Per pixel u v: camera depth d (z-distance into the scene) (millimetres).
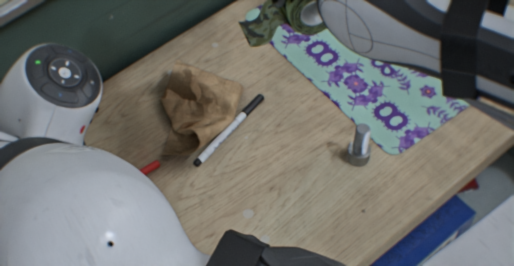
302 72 1195
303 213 1070
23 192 403
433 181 1091
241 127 1147
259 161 1116
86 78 706
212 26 1252
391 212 1068
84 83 702
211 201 1084
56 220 378
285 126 1146
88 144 1139
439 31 525
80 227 378
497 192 1865
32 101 682
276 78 1193
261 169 1109
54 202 383
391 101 1163
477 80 535
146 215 392
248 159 1118
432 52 543
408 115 1149
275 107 1164
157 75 1202
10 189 419
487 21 512
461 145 1122
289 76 1194
